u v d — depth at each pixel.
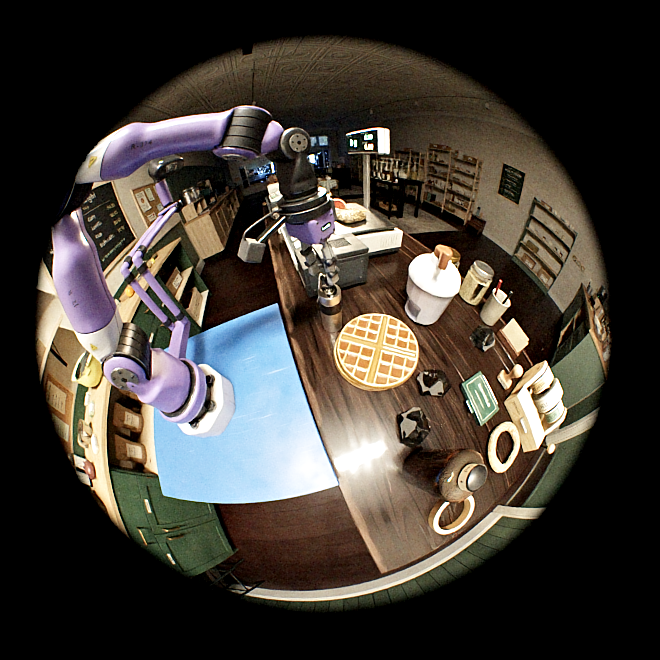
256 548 0.442
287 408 0.287
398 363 0.318
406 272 0.539
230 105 1.254
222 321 1.760
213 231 2.394
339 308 0.364
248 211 4.771
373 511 0.180
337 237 0.461
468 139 1.503
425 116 1.916
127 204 0.716
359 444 0.267
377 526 0.157
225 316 1.802
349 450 0.262
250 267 2.362
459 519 0.111
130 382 0.118
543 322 1.199
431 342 0.375
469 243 2.462
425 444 0.244
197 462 0.215
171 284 1.294
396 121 2.869
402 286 0.499
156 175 0.162
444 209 3.441
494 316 0.344
